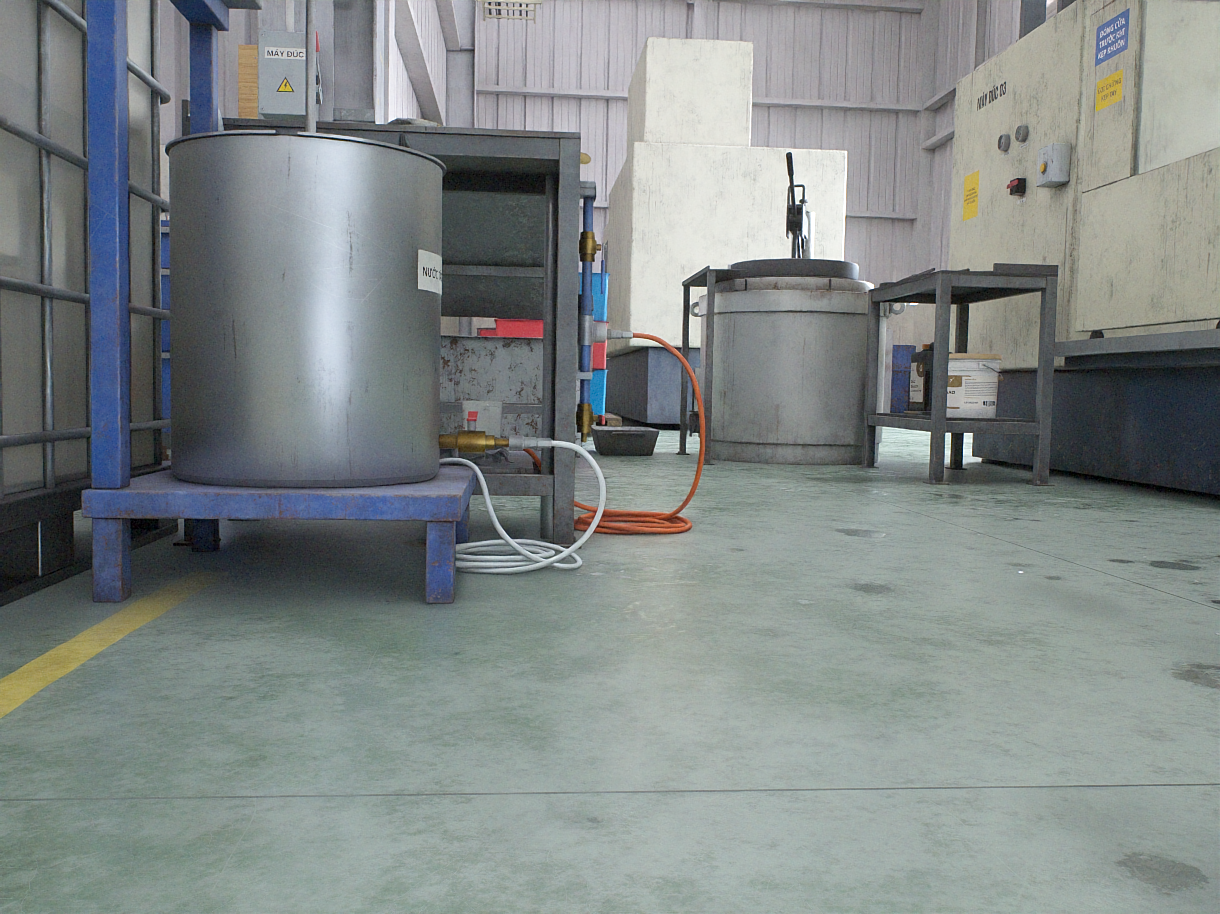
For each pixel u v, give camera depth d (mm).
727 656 1279
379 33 3744
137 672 1157
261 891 668
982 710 1082
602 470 4082
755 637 1380
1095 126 3668
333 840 744
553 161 2089
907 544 2257
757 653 1297
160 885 673
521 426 4210
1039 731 1018
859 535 2383
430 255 1693
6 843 729
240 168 1534
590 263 2204
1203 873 720
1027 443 4582
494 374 4188
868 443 4496
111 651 1243
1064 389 4278
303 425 1559
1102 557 2130
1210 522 2774
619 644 1328
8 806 791
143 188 1977
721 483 3625
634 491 3284
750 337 4639
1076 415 4183
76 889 665
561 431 2100
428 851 730
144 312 1987
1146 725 1043
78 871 690
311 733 969
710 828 778
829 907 662
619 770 891
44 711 1016
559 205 2071
